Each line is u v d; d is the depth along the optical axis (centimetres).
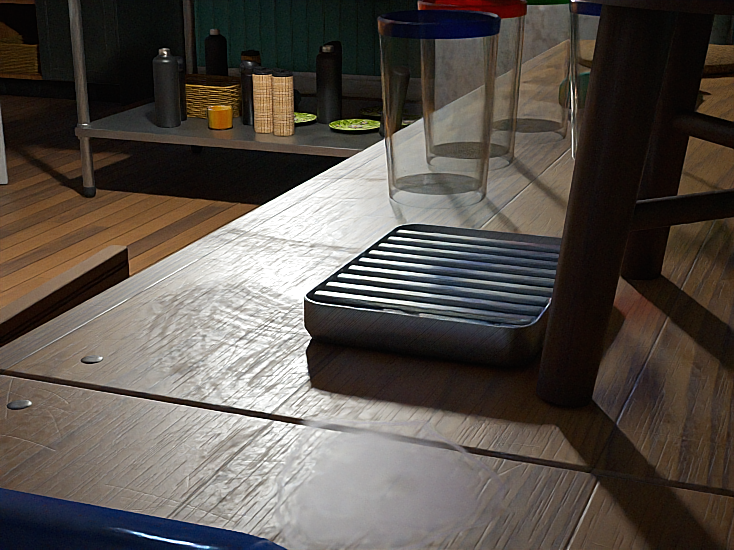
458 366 51.3
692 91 57.4
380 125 399.7
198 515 39.6
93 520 29.8
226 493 41.0
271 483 41.6
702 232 69.8
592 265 45.7
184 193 435.2
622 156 44.6
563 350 46.7
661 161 58.8
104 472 42.5
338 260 65.5
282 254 66.6
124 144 515.1
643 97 44.1
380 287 56.7
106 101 611.6
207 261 65.5
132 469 42.7
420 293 54.3
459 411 47.0
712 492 41.0
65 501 30.7
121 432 45.6
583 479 41.7
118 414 47.1
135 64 605.6
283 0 618.5
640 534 38.2
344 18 609.0
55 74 609.4
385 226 71.7
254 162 480.7
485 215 73.7
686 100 57.4
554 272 56.9
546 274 56.9
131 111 450.3
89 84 612.5
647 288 60.6
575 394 47.0
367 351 53.0
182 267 64.6
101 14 589.8
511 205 75.9
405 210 75.0
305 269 64.0
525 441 44.5
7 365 51.9
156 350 53.4
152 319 57.1
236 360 52.2
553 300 47.1
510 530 38.5
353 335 52.8
